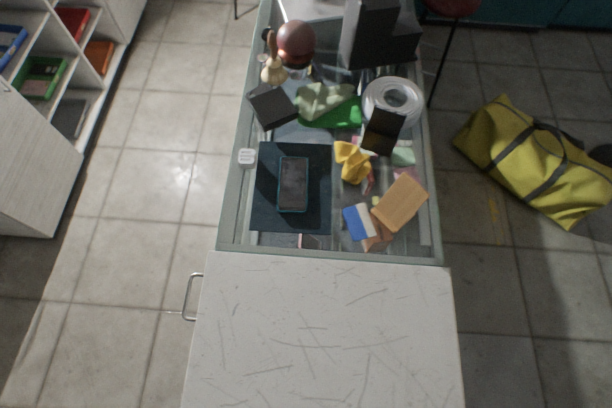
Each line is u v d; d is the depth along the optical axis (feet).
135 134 6.834
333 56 5.618
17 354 5.095
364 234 2.747
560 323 5.478
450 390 2.299
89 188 6.302
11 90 4.477
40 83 5.745
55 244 5.834
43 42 5.853
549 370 5.181
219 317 2.465
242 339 2.406
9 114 4.596
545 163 5.767
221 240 2.739
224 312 2.481
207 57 7.769
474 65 7.866
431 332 2.455
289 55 3.408
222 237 2.750
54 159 5.493
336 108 3.251
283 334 2.427
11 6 5.250
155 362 5.102
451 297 2.564
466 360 5.217
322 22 5.238
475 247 5.995
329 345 2.404
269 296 2.537
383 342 2.420
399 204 2.662
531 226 6.189
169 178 6.430
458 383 2.318
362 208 2.839
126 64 7.629
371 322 2.476
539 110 7.348
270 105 3.115
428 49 8.048
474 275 5.783
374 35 3.148
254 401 2.245
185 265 5.740
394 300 2.546
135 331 5.279
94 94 6.809
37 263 5.687
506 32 8.374
